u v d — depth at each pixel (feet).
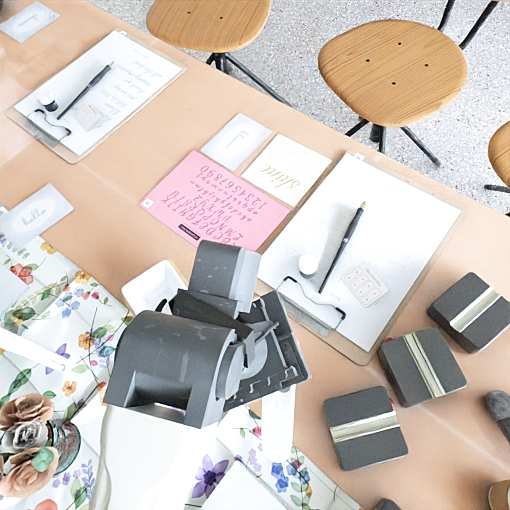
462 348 2.093
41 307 2.379
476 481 1.845
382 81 4.086
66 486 1.962
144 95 3.055
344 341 2.144
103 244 2.538
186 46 4.626
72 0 3.657
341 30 6.934
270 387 1.409
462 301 2.080
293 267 2.344
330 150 2.716
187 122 2.929
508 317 2.028
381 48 4.288
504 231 2.358
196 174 2.713
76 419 2.090
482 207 2.437
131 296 2.201
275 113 2.899
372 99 3.999
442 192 2.504
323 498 1.851
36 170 2.843
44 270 2.484
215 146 2.806
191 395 0.854
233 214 2.553
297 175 2.647
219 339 0.902
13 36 3.486
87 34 3.446
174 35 4.671
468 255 2.311
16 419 1.752
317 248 2.385
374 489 1.856
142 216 2.606
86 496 1.936
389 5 7.100
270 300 1.529
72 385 2.167
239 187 2.634
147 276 2.244
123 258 2.483
